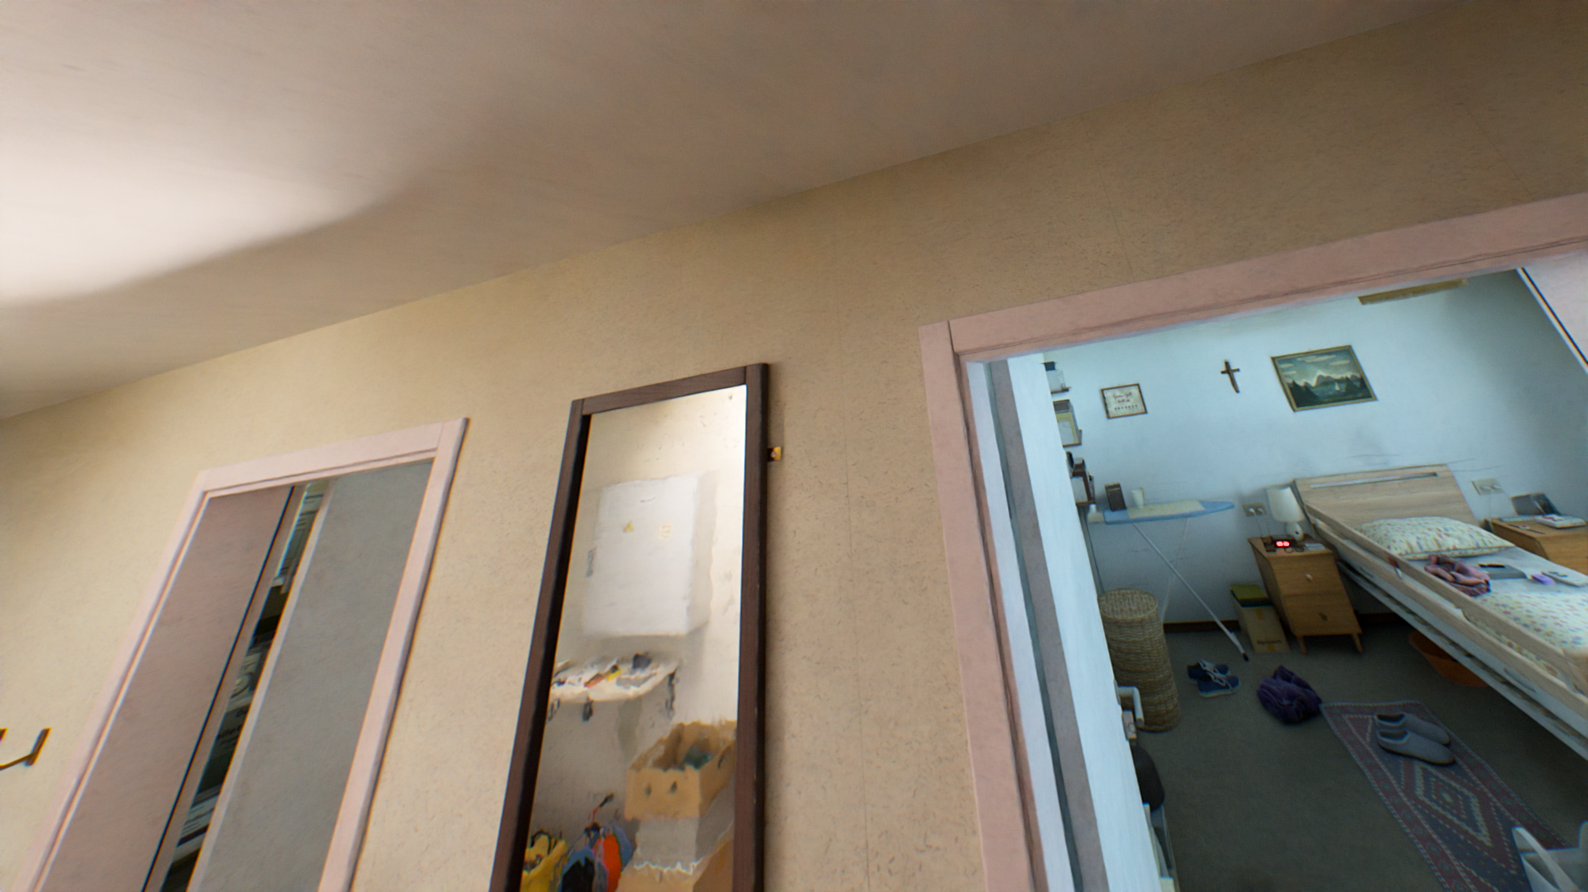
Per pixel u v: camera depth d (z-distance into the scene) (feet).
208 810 4.427
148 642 3.400
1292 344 12.179
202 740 3.520
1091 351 13.531
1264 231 2.204
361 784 2.497
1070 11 1.947
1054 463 4.068
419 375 3.557
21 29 1.366
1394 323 11.714
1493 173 2.022
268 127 1.865
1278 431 11.627
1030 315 2.344
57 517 4.305
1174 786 6.957
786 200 3.116
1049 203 2.567
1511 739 6.822
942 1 1.794
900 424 2.379
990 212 2.651
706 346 2.890
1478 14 2.268
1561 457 10.059
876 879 1.798
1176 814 6.525
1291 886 5.441
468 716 2.498
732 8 1.677
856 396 2.499
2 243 2.301
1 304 2.867
